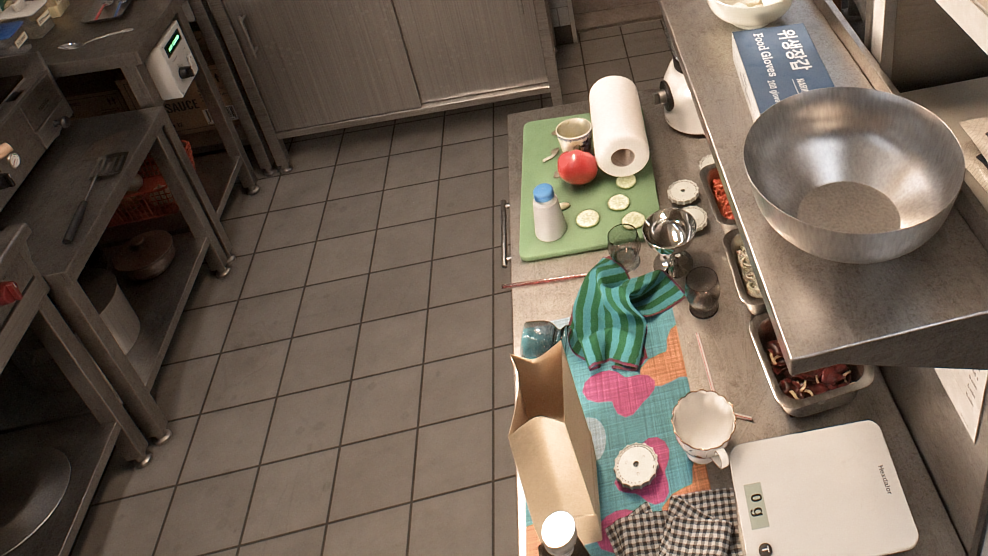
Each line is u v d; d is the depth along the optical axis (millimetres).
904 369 1213
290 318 2509
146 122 2302
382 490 2039
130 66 2302
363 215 2882
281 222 2870
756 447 1182
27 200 2041
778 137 981
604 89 1791
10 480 1868
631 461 1186
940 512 1127
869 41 1208
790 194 959
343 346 2412
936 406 1109
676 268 1513
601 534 1110
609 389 1309
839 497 1116
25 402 2084
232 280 2650
